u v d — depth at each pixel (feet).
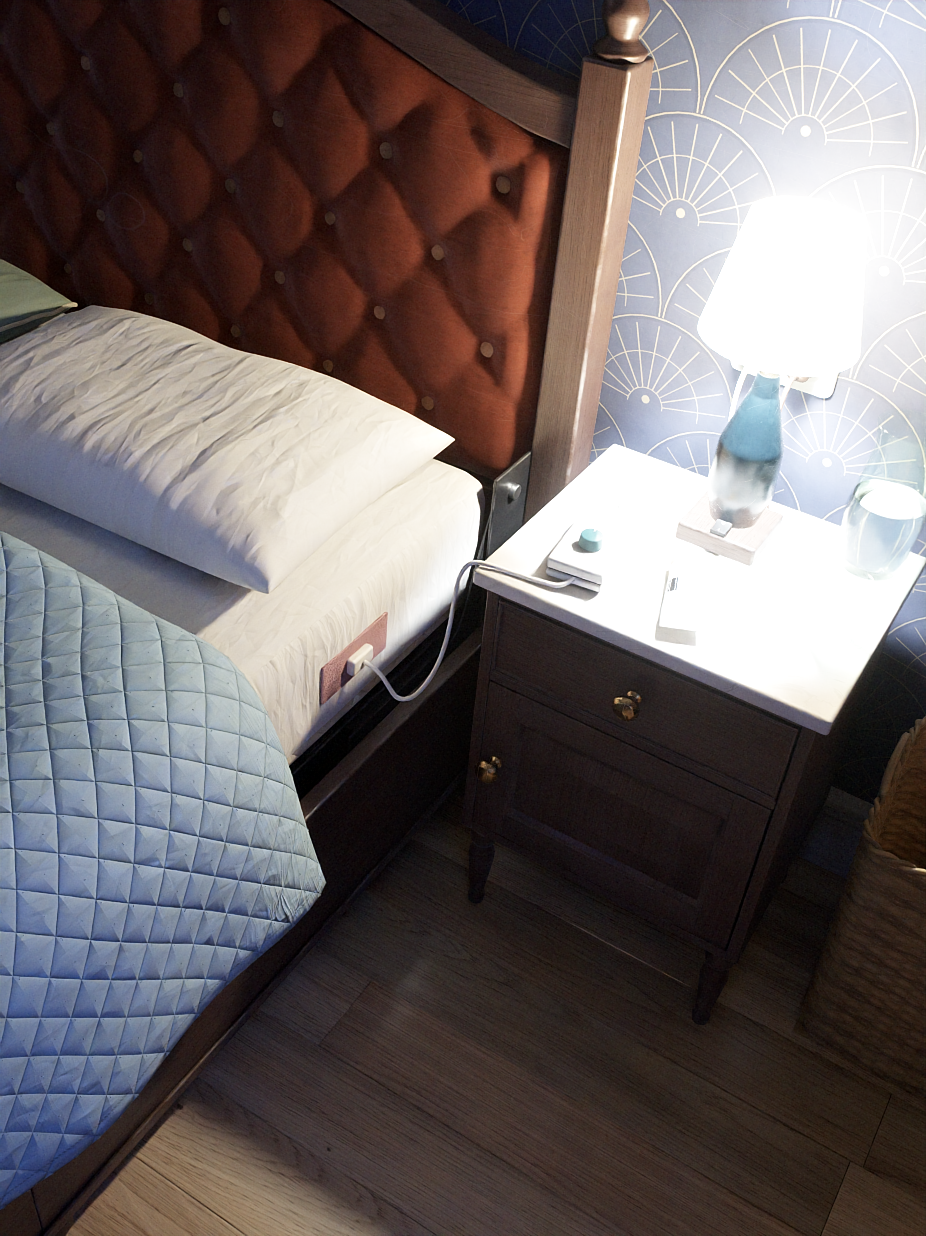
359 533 5.338
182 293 6.526
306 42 5.388
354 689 5.374
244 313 6.399
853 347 4.575
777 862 5.193
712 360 5.521
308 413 5.262
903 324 4.999
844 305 4.442
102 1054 3.871
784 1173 5.263
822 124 4.780
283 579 4.761
